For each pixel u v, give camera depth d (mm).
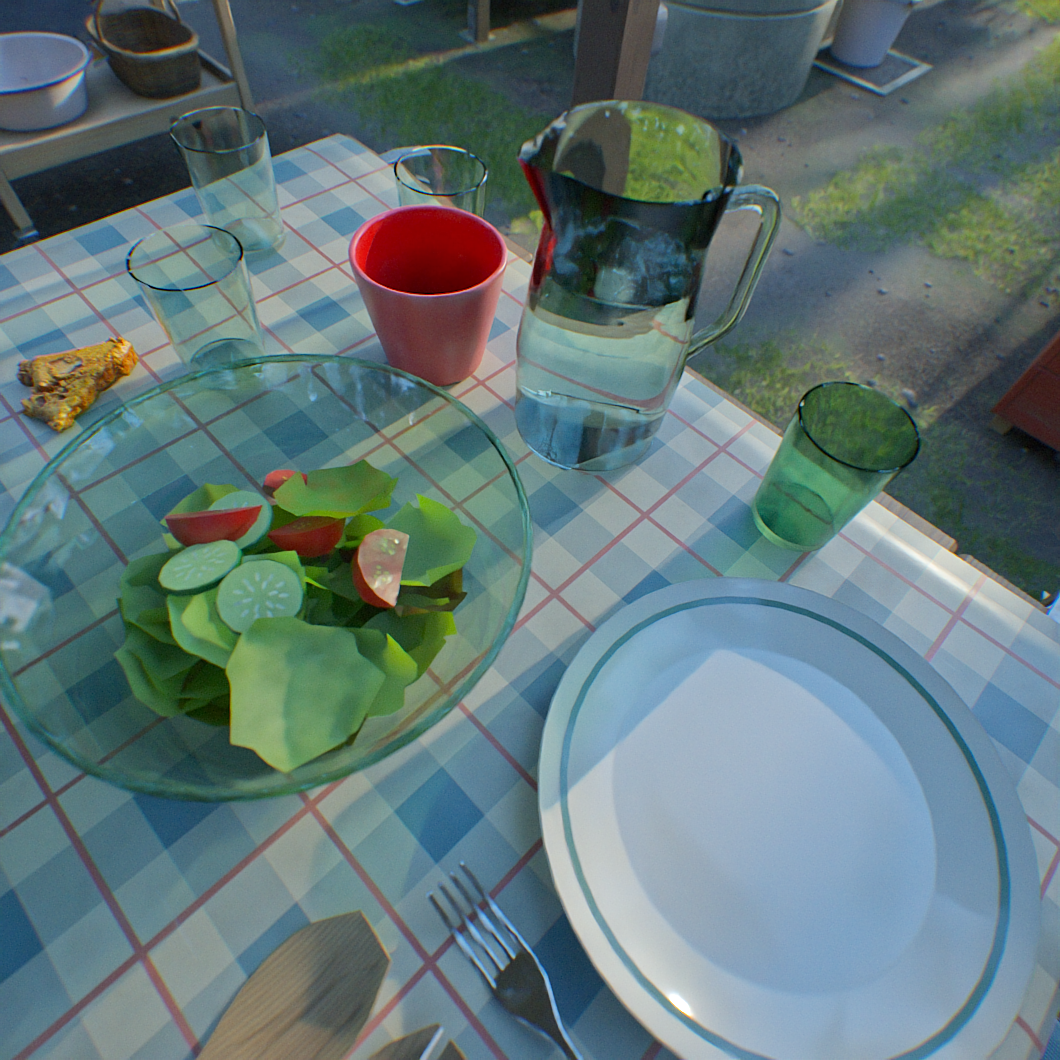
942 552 463
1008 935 316
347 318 554
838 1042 293
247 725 302
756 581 414
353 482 420
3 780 341
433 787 354
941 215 2121
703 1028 289
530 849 341
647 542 451
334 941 308
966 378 1693
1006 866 334
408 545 394
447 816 347
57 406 461
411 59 2461
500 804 352
